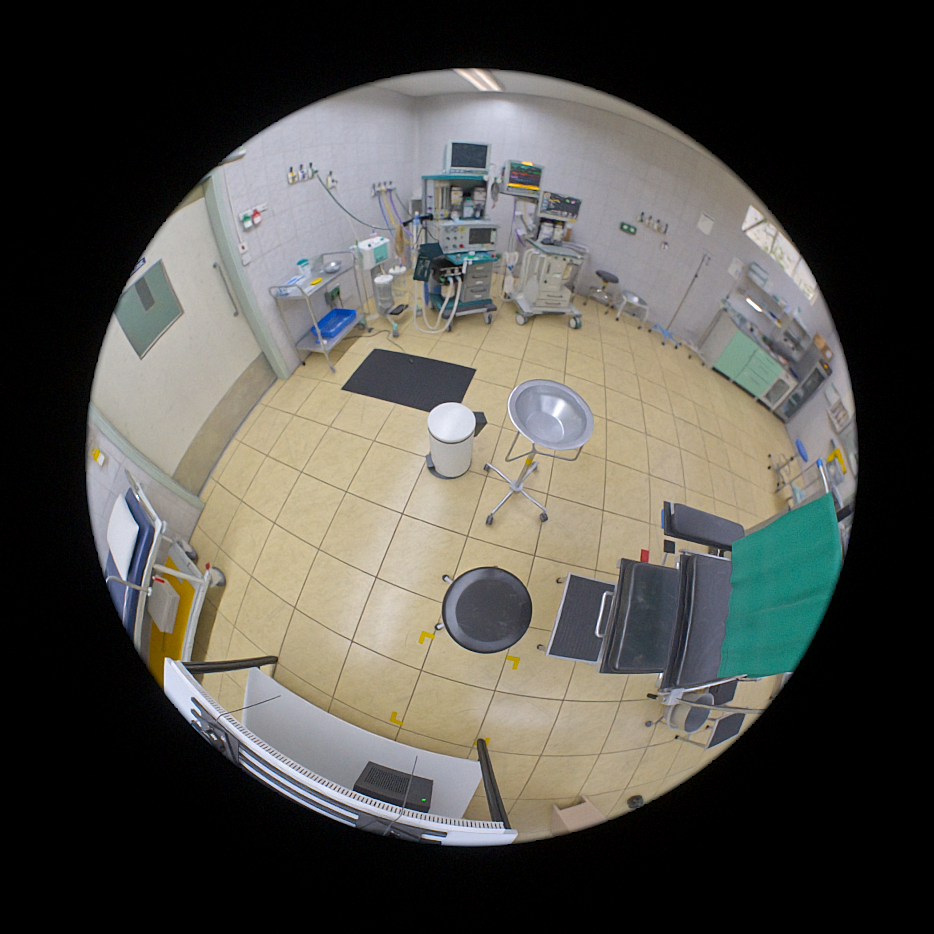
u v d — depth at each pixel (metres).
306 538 1.449
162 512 0.988
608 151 1.379
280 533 1.439
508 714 1.008
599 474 1.814
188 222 0.493
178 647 0.644
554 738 0.904
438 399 2.061
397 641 1.207
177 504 1.142
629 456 1.913
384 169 1.783
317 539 1.455
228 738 0.215
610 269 2.839
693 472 1.881
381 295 2.285
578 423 1.057
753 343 2.080
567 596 1.198
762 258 1.321
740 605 0.422
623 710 0.963
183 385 1.124
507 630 0.829
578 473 1.808
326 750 0.628
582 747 0.845
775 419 2.609
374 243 1.821
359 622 1.240
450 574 1.428
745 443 2.164
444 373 2.217
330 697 0.963
